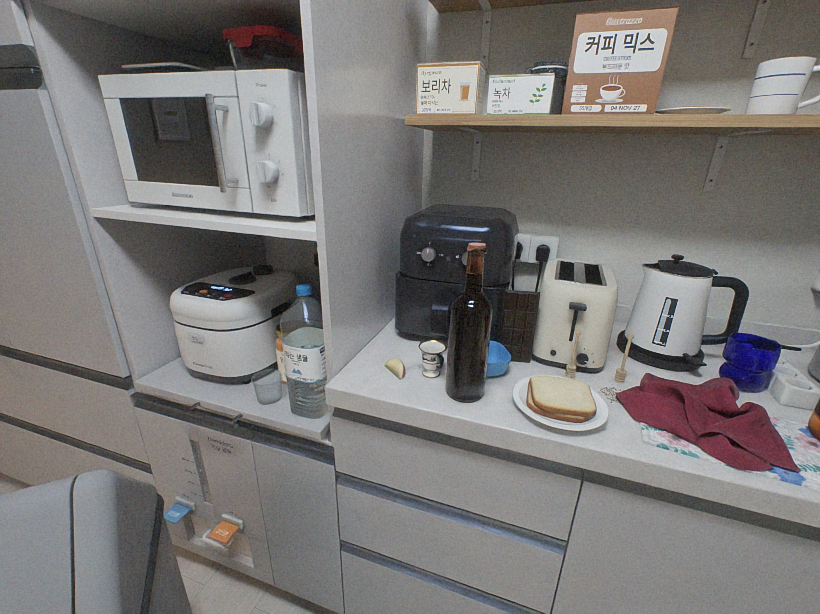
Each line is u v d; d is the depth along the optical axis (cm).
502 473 72.1
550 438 64.2
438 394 74.9
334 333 77.6
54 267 94.3
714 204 95.3
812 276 94.0
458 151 110.2
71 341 102.9
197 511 112.1
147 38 92.9
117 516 56.2
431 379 79.7
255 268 111.7
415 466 78.6
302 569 104.8
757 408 67.8
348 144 72.4
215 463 100.9
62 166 82.1
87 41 81.6
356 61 71.0
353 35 68.8
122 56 88.3
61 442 124.4
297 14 74.7
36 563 50.2
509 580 81.0
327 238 70.1
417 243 85.2
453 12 99.1
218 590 120.6
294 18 77.0
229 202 79.4
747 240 95.6
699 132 85.9
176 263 108.5
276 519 100.7
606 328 79.7
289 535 101.3
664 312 84.4
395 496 84.7
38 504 52.2
